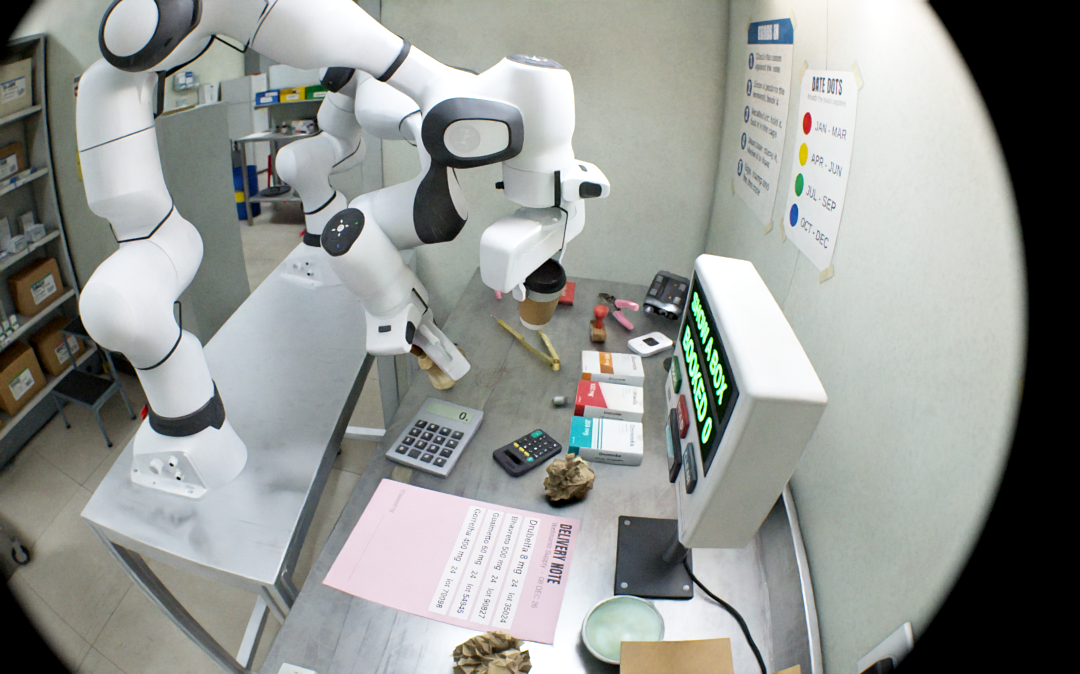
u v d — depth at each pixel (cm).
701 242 132.2
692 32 104.6
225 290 247.6
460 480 73.4
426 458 75.3
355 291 66.0
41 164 165.9
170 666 96.5
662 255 136.9
